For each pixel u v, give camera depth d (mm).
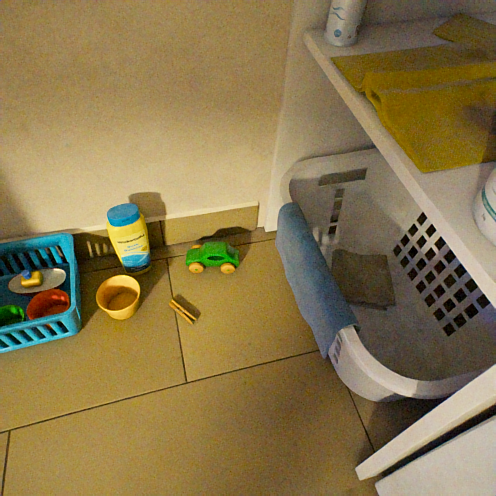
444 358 832
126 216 775
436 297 848
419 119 498
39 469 685
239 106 745
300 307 716
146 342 827
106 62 626
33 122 670
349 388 792
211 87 701
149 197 860
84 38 594
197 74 677
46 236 847
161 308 877
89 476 681
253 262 968
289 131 795
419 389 547
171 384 777
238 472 694
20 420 729
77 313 797
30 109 653
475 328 766
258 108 759
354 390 772
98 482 676
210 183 875
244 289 919
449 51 611
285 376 799
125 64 635
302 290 694
